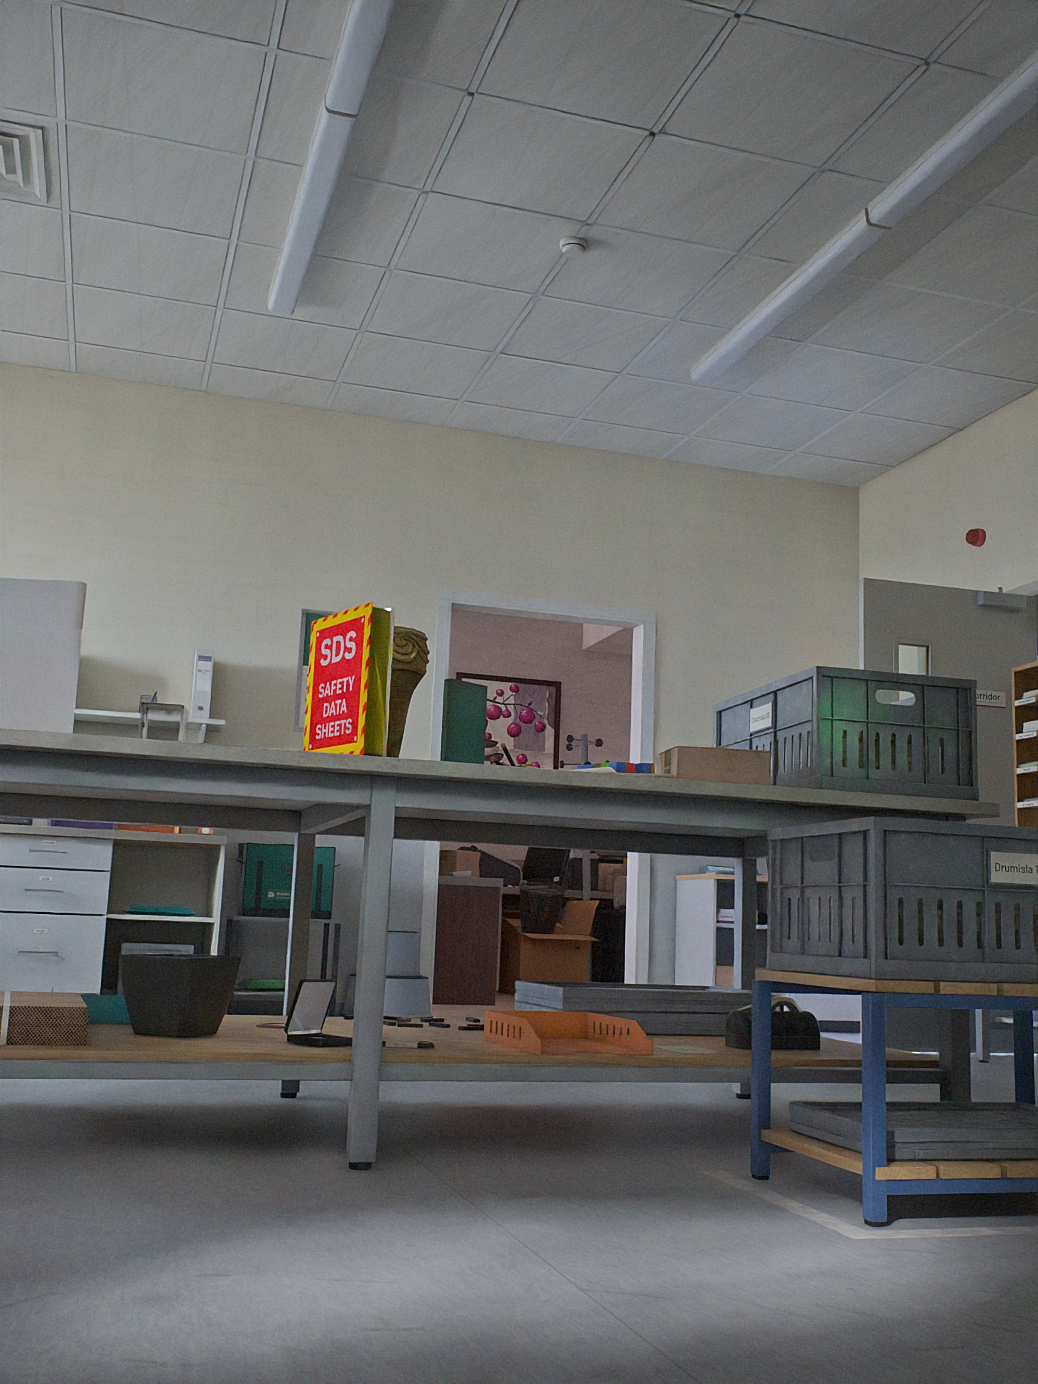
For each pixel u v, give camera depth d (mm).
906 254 5182
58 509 6526
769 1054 2666
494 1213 2223
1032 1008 2385
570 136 4498
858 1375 1471
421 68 4170
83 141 4640
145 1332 1522
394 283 5584
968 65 4052
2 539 6428
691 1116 3491
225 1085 3745
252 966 6463
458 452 7180
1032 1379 1481
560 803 2787
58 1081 3688
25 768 2492
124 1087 3618
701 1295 1770
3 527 6438
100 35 4073
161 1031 2810
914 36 3932
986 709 6056
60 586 2647
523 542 7210
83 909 5696
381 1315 1624
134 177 4855
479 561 7120
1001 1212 2399
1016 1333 1654
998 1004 2366
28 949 5609
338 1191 2352
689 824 2864
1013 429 6533
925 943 2376
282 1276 1782
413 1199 2309
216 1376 1387
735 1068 2825
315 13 3937
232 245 5315
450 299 5707
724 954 7156
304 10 3926
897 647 5987
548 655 10902
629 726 11014
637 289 5552
